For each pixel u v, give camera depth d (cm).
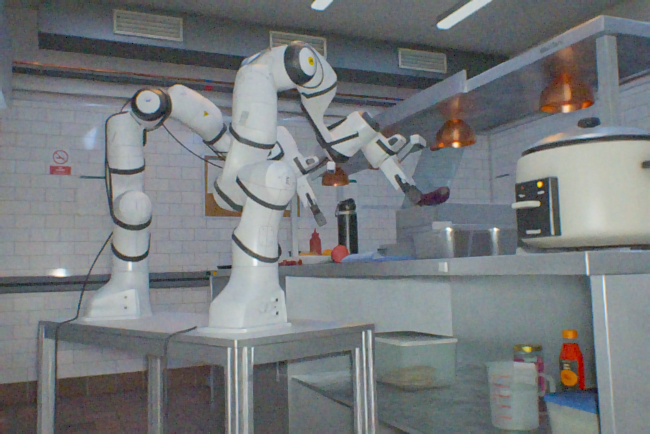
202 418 375.4
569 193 105.0
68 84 469.5
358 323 144.8
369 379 143.6
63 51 470.2
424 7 477.3
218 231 504.3
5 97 380.2
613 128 106.0
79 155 467.7
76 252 460.9
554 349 193.6
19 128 453.3
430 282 241.6
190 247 494.2
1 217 443.6
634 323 92.6
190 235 495.1
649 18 454.9
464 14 472.0
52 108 463.2
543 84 172.0
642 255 94.5
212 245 501.3
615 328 91.1
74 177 464.9
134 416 386.2
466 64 573.5
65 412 404.0
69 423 373.4
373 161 191.0
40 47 458.3
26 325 443.8
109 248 470.2
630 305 92.6
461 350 238.0
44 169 457.4
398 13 487.0
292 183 139.6
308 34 512.4
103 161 474.1
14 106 453.3
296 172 203.3
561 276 191.1
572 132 108.4
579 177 104.2
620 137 104.3
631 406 90.9
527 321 204.7
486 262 111.1
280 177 137.5
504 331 215.2
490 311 222.2
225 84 518.0
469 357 233.4
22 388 439.4
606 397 90.5
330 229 543.7
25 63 453.9
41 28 431.8
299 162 203.2
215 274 303.8
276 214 142.0
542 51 149.9
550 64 155.0
